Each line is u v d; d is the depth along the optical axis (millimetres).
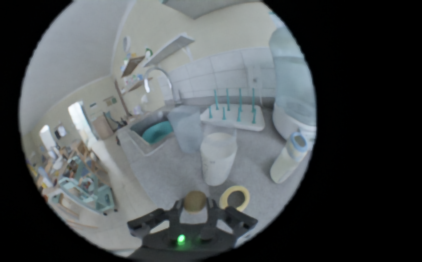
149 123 742
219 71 399
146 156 280
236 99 385
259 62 190
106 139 2878
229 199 76
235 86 367
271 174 51
